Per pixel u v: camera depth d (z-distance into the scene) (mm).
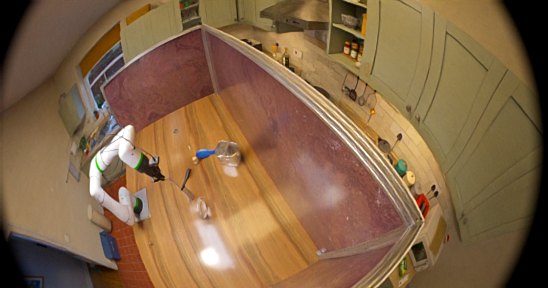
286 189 984
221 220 1049
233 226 1024
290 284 563
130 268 1102
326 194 560
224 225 1028
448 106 292
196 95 1787
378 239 311
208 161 1334
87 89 1089
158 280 674
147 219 1006
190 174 1266
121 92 1149
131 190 1153
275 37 1891
